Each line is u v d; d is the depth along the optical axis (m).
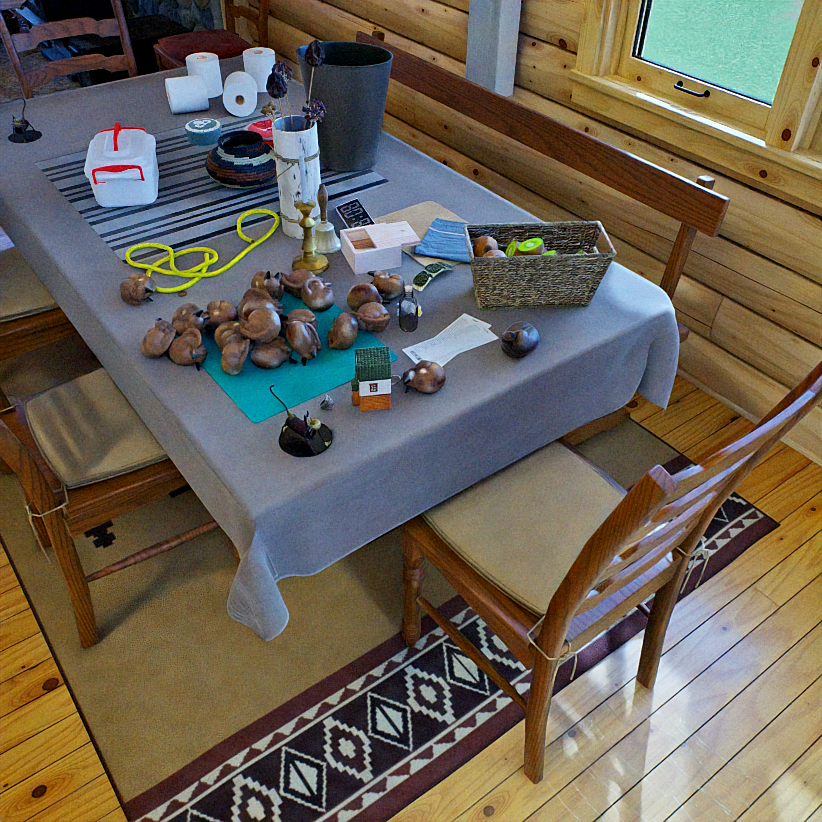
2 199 2.176
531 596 1.509
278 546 1.418
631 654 1.992
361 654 1.974
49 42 5.178
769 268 2.377
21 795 1.719
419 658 1.968
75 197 2.146
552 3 2.632
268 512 1.316
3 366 2.810
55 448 1.779
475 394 1.545
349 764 1.770
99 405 1.882
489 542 1.595
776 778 1.765
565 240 1.795
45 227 2.019
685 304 2.671
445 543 1.634
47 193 2.164
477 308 1.775
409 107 3.479
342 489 1.415
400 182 2.238
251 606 1.408
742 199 2.354
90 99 2.676
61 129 2.487
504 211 2.110
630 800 1.726
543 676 1.495
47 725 1.836
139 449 1.780
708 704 1.894
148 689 1.898
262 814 1.688
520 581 1.530
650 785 1.750
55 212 2.084
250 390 1.550
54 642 1.990
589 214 2.874
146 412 1.716
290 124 1.900
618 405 1.854
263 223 2.053
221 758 1.777
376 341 1.674
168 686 1.905
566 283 1.726
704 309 2.617
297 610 2.069
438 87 2.718
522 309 1.774
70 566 1.793
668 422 2.641
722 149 2.309
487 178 3.256
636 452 2.523
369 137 2.225
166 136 2.454
